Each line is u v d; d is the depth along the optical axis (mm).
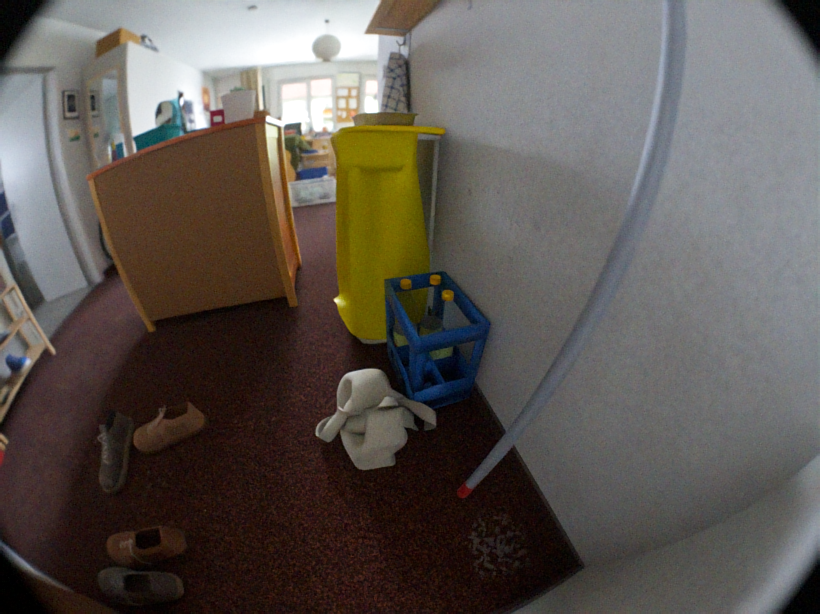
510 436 354
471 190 614
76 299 1108
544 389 292
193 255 849
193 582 261
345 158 591
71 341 762
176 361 808
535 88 332
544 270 433
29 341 513
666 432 223
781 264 86
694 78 109
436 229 871
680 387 210
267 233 923
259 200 842
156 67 1114
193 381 747
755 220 106
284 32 2197
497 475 577
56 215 829
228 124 642
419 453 633
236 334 967
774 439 80
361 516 489
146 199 650
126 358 768
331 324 1049
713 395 165
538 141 370
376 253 769
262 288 1042
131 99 968
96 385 612
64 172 738
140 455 475
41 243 808
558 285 406
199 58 2112
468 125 554
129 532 257
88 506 260
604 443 326
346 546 427
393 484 561
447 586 360
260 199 842
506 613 269
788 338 82
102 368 690
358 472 581
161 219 718
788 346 81
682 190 179
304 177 3181
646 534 214
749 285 124
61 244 960
